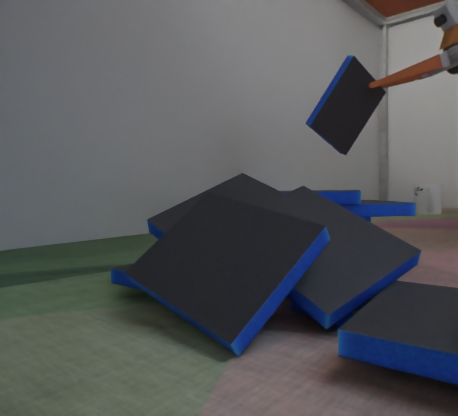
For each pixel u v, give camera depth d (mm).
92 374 211
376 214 404
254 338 258
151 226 362
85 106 753
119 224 813
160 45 881
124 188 820
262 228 284
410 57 1725
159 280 285
